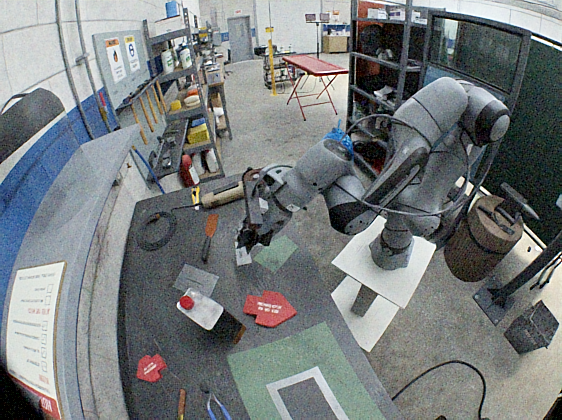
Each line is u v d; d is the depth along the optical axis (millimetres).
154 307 507
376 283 741
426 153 403
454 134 509
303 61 3548
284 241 754
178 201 909
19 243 162
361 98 2507
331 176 447
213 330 357
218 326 372
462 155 490
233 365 407
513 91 861
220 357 421
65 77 421
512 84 860
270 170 502
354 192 458
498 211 1190
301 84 5354
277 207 499
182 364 380
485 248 1126
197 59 2055
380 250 776
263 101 4431
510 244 1007
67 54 409
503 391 536
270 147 2958
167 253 685
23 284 106
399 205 609
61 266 176
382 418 280
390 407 303
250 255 707
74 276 183
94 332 306
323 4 8585
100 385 183
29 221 221
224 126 3052
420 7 1496
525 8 3329
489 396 557
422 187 553
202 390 326
